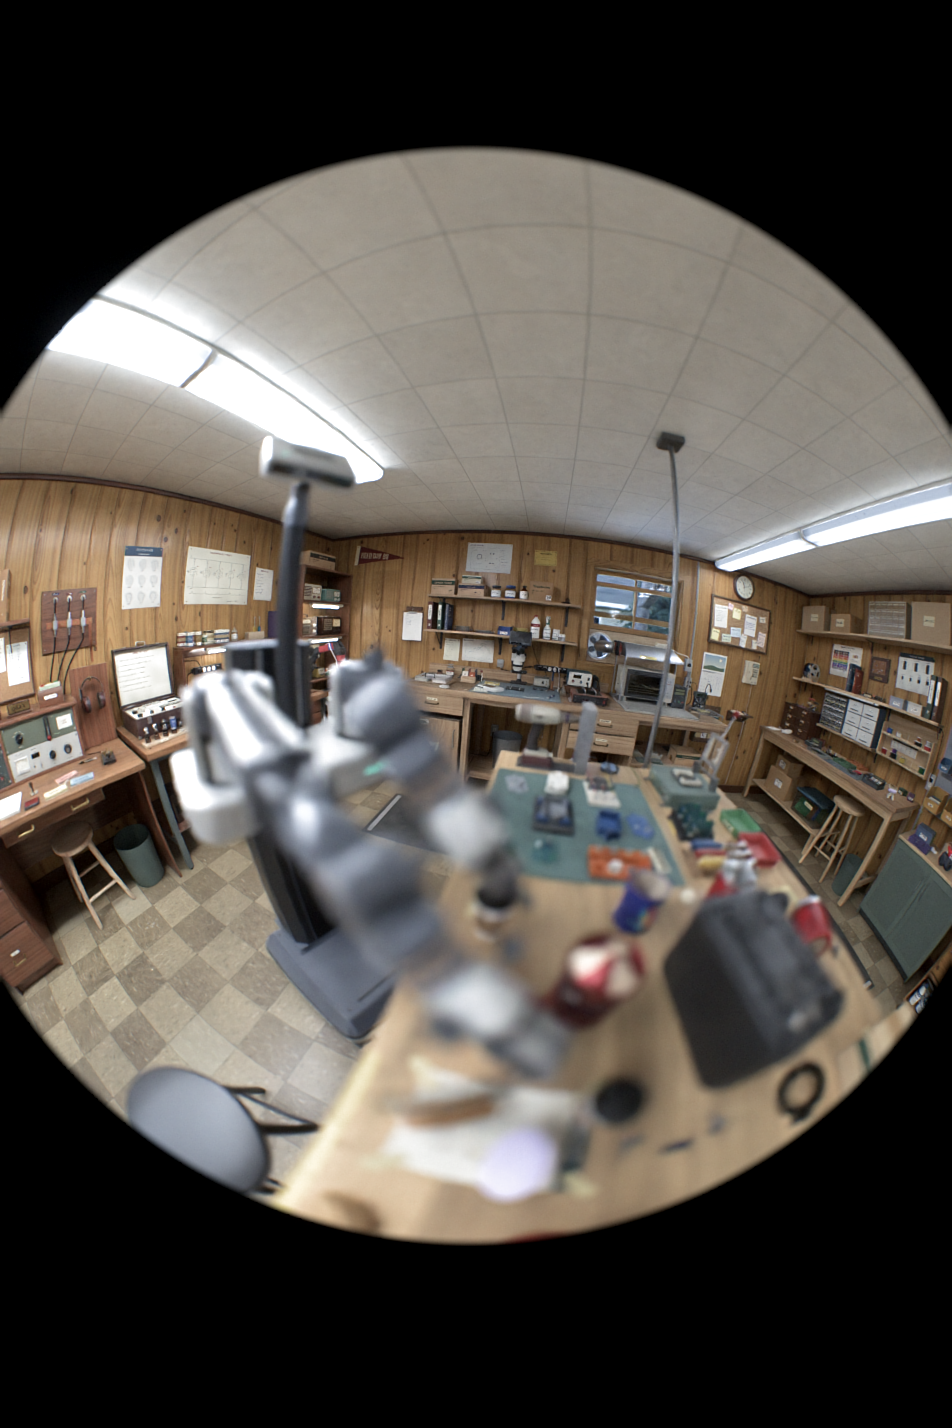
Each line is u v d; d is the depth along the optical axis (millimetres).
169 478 959
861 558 779
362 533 2849
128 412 320
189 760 466
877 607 918
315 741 666
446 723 2417
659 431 804
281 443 440
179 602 1481
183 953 656
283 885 718
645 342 387
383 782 2607
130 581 1057
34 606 413
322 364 561
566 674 2765
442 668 3005
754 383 329
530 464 1346
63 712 601
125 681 1123
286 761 255
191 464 926
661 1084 119
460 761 2431
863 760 1127
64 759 593
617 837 687
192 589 1563
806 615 1849
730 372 345
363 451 1235
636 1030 219
